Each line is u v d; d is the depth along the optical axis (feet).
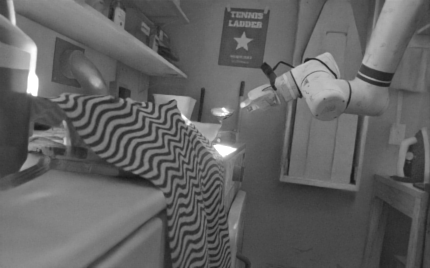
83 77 3.384
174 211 0.967
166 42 5.195
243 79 5.501
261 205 5.503
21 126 0.868
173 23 5.748
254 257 5.559
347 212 5.196
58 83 3.373
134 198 0.774
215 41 5.589
